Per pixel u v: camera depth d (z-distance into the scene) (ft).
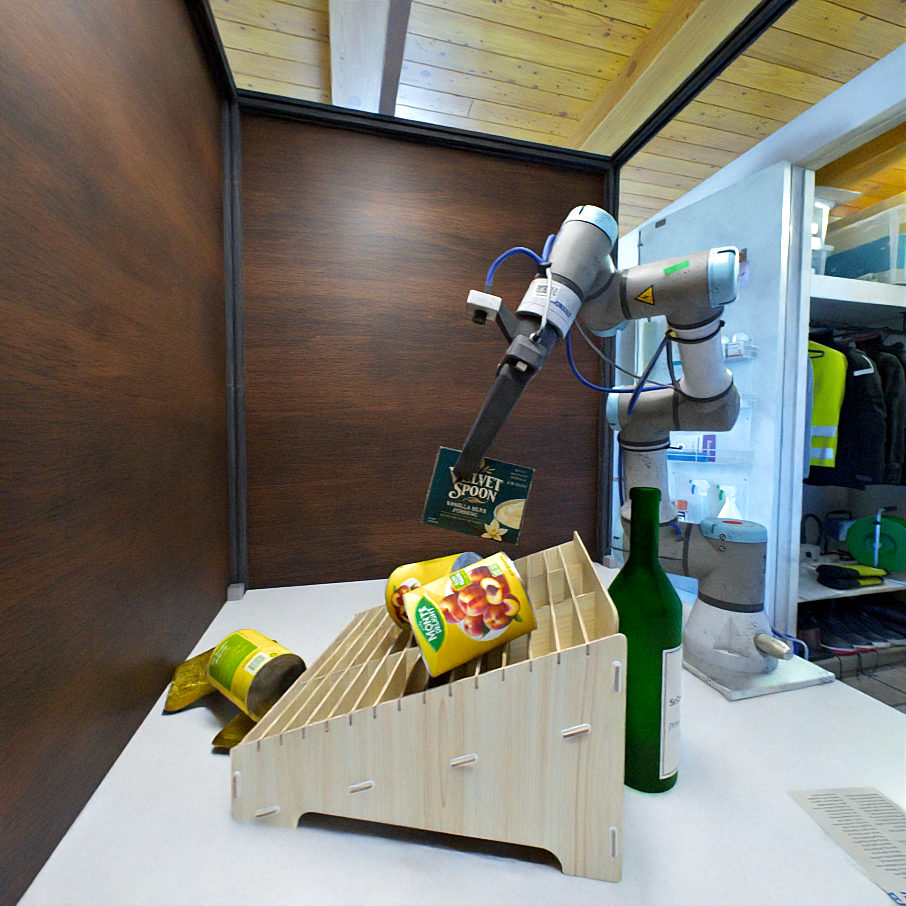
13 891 1.057
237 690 1.607
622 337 8.463
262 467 3.148
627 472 2.356
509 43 4.717
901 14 4.367
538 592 1.764
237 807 1.300
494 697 1.158
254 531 3.154
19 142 1.092
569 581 1.571
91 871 1.149
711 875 1.147
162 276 1.944
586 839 1.134
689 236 6.875
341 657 1.692
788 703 1.874
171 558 2.025
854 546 7.495
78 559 1.322
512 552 3.666
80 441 1.335
